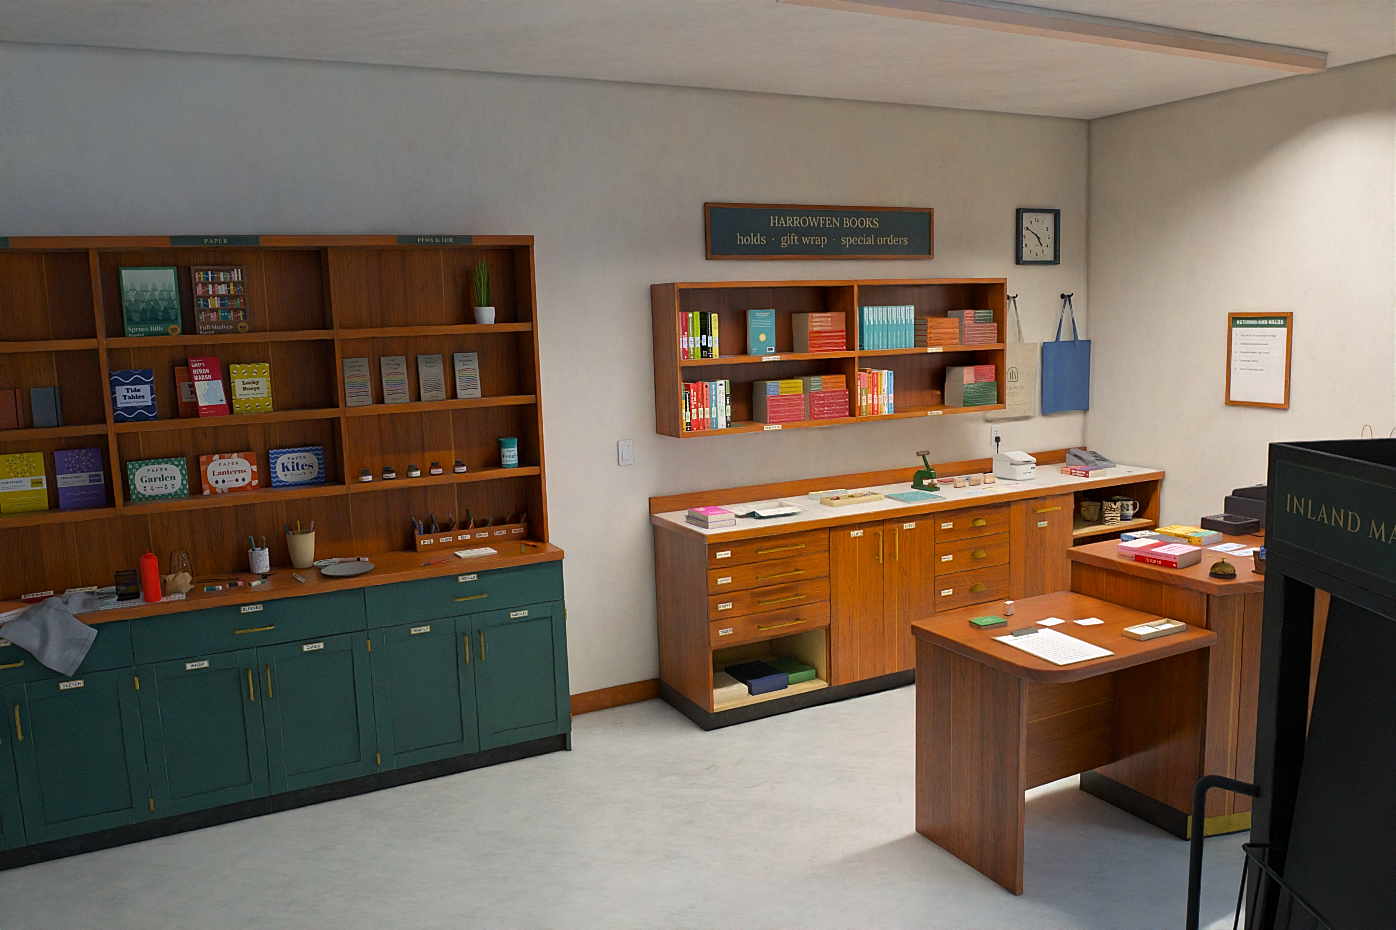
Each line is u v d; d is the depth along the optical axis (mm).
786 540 4649
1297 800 764
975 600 5202
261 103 3996
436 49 3977
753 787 4079
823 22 3783
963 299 5658
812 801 3945
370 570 4072
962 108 5513
